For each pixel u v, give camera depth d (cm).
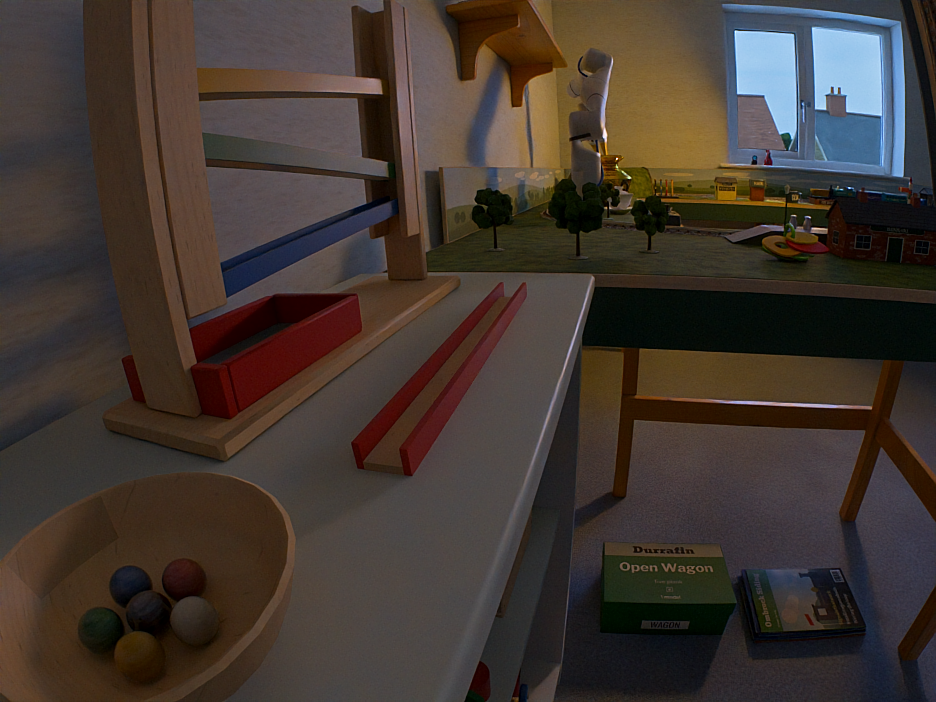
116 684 10.2
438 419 25.8
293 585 15.9
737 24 245.5
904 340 54.7
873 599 91.0
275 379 29.3
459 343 37.8
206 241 26.0
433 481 21.9
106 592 13.5
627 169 259.2
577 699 84.4
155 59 20.5
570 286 56.1
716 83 249.2
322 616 14.5
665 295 64.5
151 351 25.1
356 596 15.4
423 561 17.0
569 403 65.9
